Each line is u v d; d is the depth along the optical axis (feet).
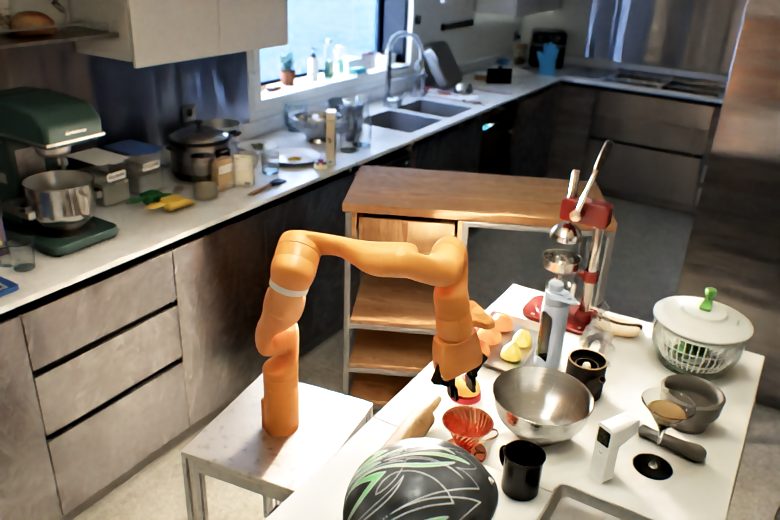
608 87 18.339
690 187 18.079
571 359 6.063
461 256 4.355
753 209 9.928
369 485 3.976
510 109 16.745
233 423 6.299
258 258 9.698
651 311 13.426
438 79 16.377
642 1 19.214
